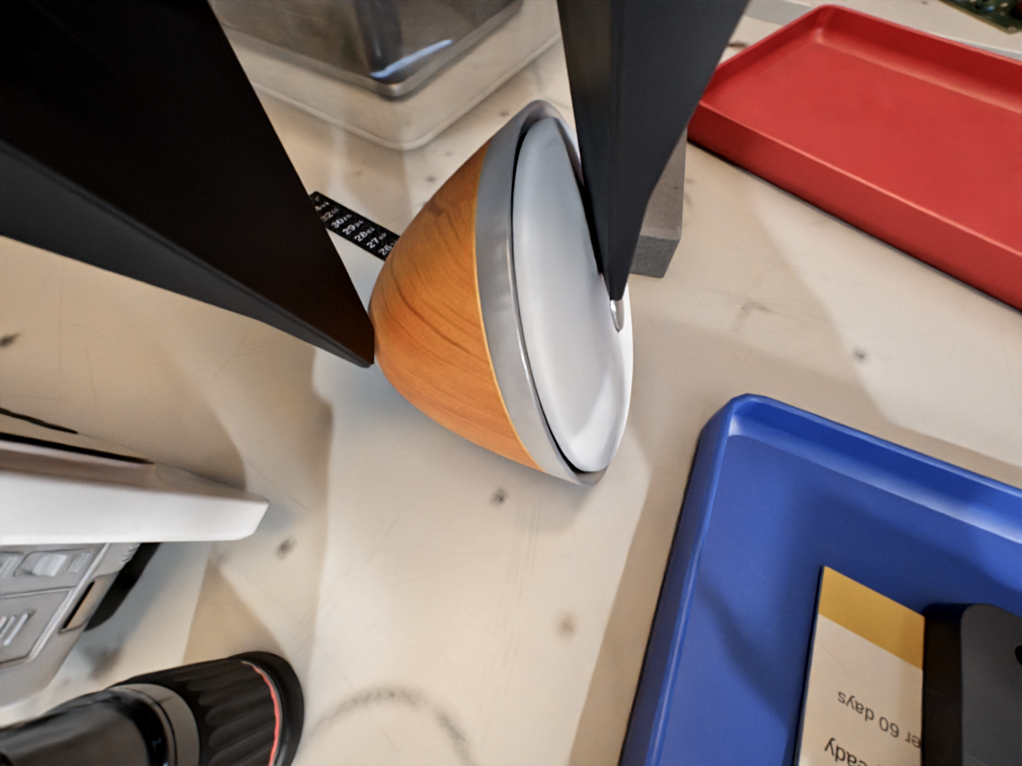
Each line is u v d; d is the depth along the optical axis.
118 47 0.060
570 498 0.141
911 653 0.116
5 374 0.163
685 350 0.172
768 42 0.268
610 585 0.128
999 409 0.160
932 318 0.181
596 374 0.086
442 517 0.137
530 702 0.114
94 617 0.123
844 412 0.158
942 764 0.100
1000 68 0.254
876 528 0.135
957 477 0.126
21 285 0.186
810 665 0.114
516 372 0.072
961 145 0.240
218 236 0.067
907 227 0.192
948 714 0.104
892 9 0.383
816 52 0.295
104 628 0.122
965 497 0.132
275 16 0.297
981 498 0.130
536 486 0.143
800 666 0.116
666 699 0.097
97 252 0.059
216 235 0.067
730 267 0.196
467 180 0.079
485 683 0.116
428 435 0.152
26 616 0.093
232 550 0.132
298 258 0.084
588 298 0.083
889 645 0.117
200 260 0.063
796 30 0.285
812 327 0.178
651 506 0.140
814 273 0.194
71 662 0.118
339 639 0.120
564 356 0.076
